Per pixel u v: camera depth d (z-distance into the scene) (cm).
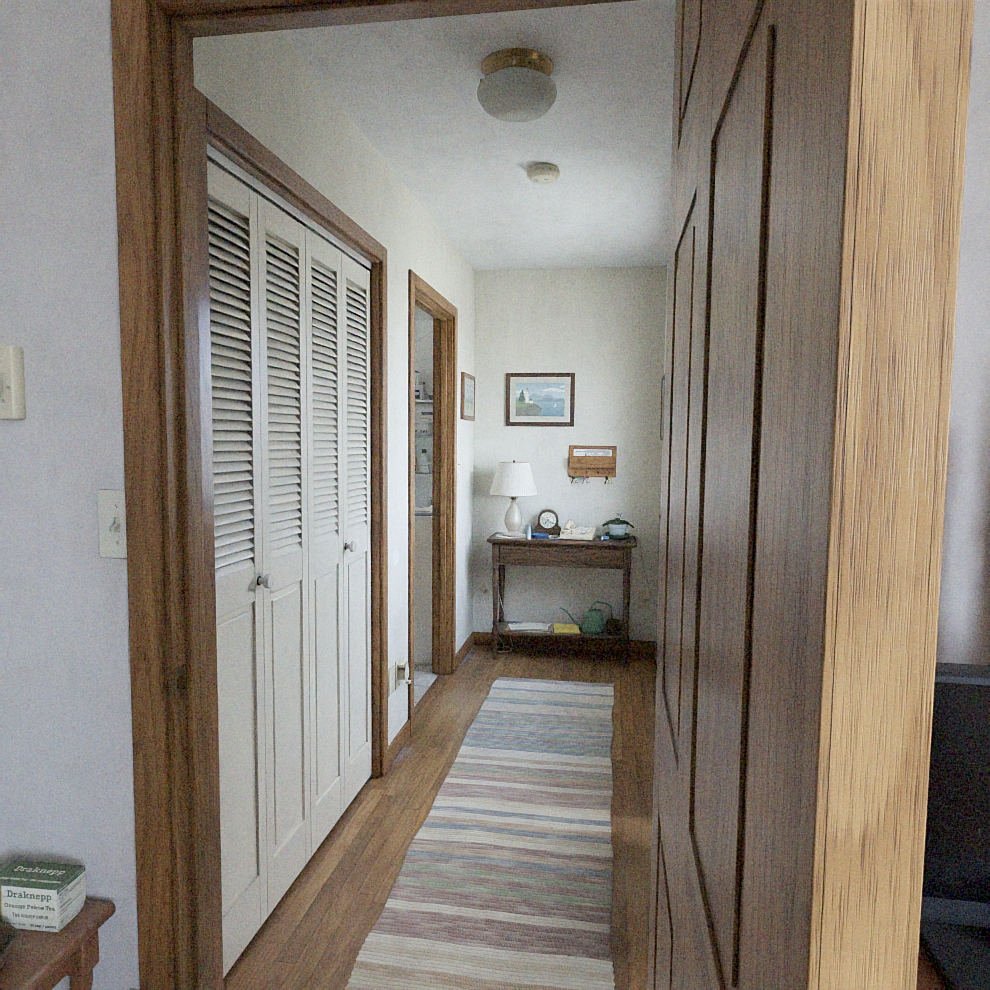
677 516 78.9
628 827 257.0
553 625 462.1
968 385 97.6
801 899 25.8
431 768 301.3
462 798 275.3
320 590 237.2
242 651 187.6
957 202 22.3
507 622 472.3
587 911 210.2
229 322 177.8
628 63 207.6
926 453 23.0
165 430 116.9
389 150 272.3
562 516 468.8
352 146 247.1
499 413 470.3
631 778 294.3
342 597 255.8
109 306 116.8
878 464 23.2
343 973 185.6
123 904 124.9
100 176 115.4
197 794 126.1
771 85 36.2
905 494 23.2
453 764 303.7
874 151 22.6
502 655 459.5
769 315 33.5
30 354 119.8
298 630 222.3
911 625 23.4
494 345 467.5
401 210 304.4
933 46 22.1
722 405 47.9
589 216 350.2
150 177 112.8
